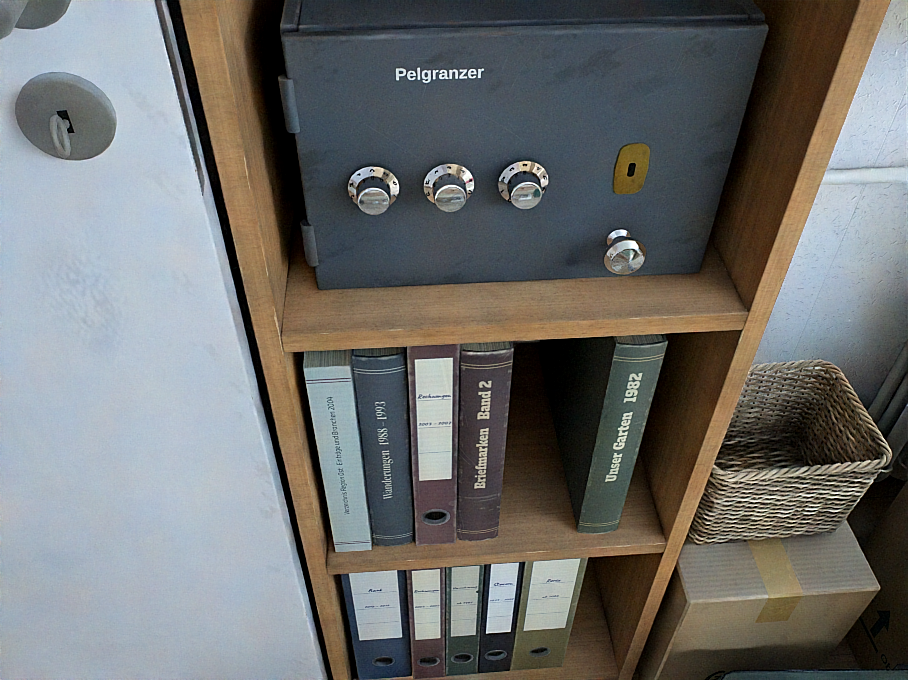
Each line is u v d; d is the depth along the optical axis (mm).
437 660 1098
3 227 499
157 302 559
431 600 982
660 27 536
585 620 1202
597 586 1242
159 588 806
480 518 868
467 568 939
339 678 1074
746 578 979
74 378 595
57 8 410
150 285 548
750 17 549
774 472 899
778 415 1087
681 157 605
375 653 1081
